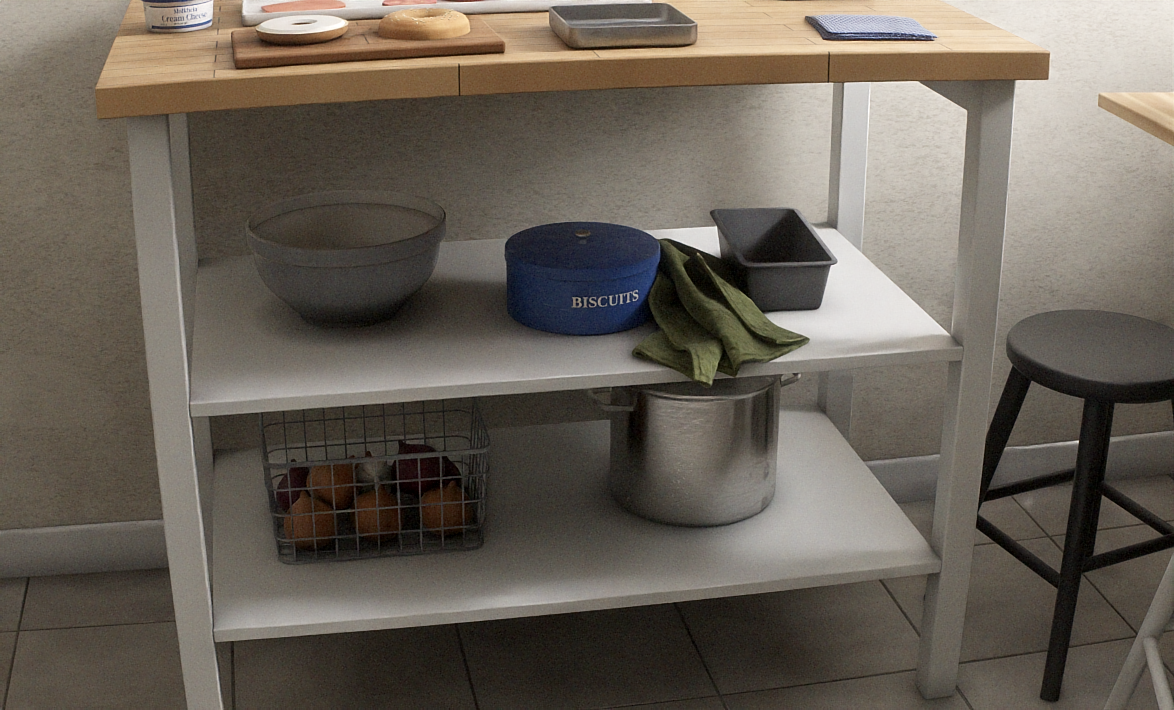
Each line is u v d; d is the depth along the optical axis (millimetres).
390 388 1940
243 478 2406
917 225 2641
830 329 2117
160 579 2571
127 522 2572
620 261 2086
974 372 2077
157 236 1819
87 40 2291
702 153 2529
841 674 2324
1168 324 2802
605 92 2466
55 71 2298
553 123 2469
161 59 1842
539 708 2253
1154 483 2874
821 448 2502
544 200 2511
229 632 2016
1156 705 2219
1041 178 2652
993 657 2356
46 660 2339
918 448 2793
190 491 1938
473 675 2330
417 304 2201
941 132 2589
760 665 2351
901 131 2576
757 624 2456
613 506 2328
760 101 2516
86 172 2361
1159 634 2077
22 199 2356
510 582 2130
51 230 2382
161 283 1840
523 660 2367
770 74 1852
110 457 2530
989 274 2030
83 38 2289
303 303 2073
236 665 2344
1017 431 2820
